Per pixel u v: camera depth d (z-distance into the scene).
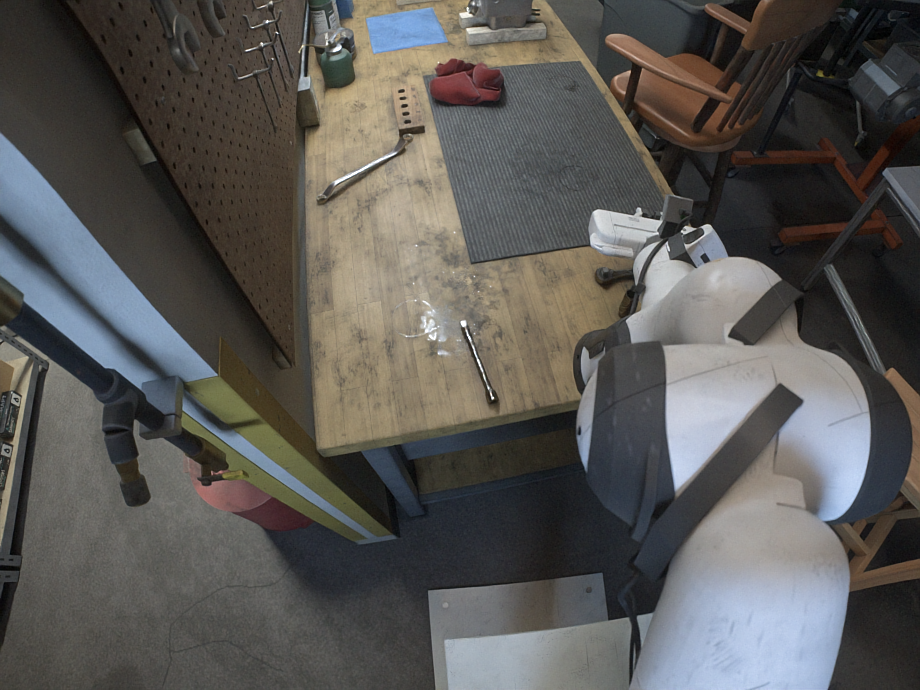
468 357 0.838
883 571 1.090
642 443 0.261
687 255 0.609
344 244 0.949
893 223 2.158
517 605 1.458
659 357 0.280
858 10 2.898
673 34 1.634
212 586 1.489
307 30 1.365
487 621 1.439
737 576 0.200
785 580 0.187
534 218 0.963
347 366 0.835
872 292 1.957
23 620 1.397
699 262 0.631
